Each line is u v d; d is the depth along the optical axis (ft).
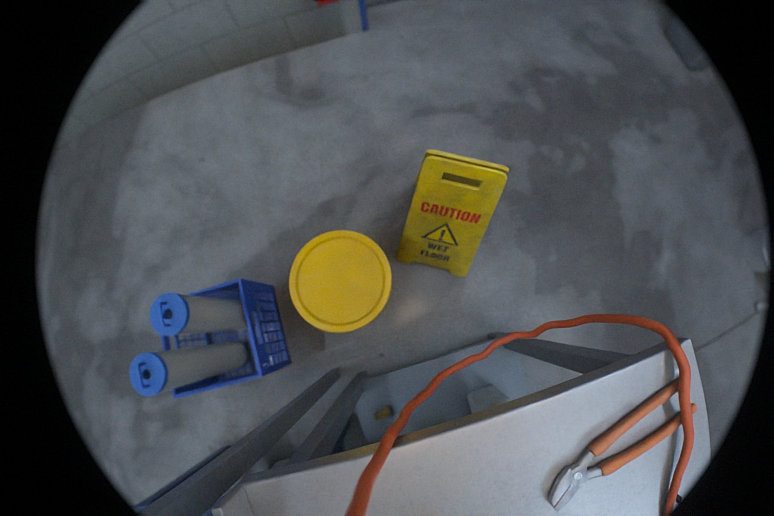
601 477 1.209
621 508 1.182
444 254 3.839
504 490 1.208
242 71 4.884
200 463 3.370
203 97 4.810
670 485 1.165
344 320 3.049
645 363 1.288
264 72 4.873
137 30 3.526
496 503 1.199
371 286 3.103
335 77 4.842
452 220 3.151
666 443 1.226
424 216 3.201
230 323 3.403
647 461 1.215
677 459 1.211
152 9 3.340
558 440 1.240
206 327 2.987
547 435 1.244
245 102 4.781
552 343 2.468
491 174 2.462
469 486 1.212
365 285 3.104
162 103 4.808
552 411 1.260
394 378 3.476
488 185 2.581
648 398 1.262
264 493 1.205
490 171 2.439
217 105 4.780
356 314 3.058
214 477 1.265
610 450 1.228
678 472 1.143
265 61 4.911
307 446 1.719
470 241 3.430
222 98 4.801
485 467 1.225
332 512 1.195
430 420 3.401
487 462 1.228
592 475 1.174
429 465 1.228
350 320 3.049
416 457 1.233
